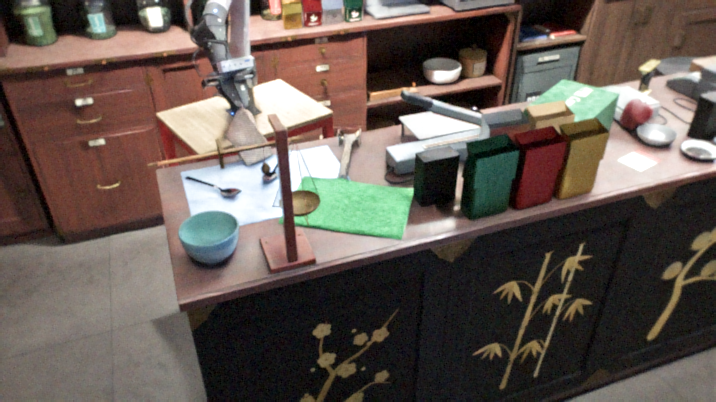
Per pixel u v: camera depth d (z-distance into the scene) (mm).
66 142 2415
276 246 1270
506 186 1352
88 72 2301
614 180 1515
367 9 2732
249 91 1817
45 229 2706
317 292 1271
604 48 3249
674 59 3140
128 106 2426
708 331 2046
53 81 2273
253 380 1355
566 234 1484
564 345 1772
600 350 1851
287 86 2054
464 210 1379
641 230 1586
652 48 3379
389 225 1345
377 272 1306
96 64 2296
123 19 2597
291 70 2600
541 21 3401
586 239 1531
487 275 1463
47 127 2356
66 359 2126
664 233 1638
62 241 2700
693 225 1676
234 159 1618
